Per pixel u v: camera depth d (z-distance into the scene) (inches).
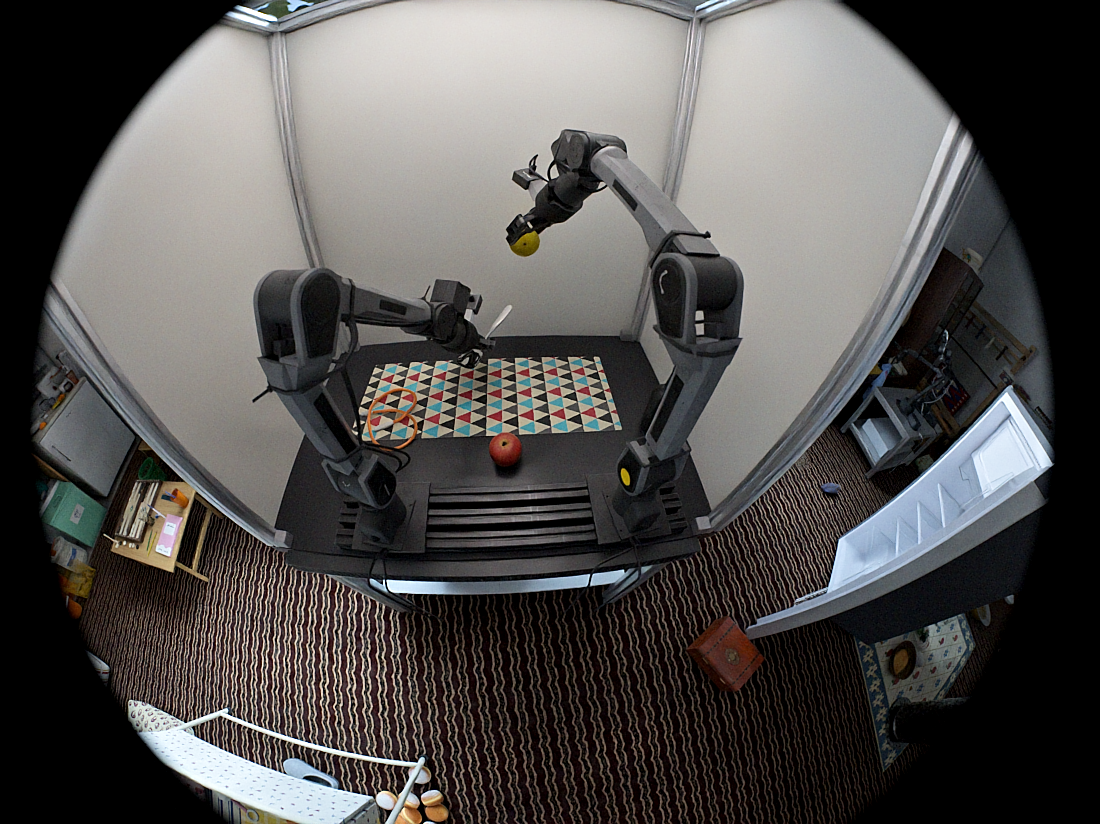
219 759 11.66
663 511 22.46
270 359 10.54
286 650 36.70
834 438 75.26
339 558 19.95
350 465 14.68
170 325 10.21
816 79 6.64
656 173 23.95
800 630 42.51
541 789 27.65
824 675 34.99
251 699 28.01
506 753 31.85
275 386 10.22
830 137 7.95
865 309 9.60
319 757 25.14
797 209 12.22
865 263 8.96
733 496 19.62
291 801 10.79
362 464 15.61
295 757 23.58
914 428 51.61
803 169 10.66
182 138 6.38
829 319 11.99
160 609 31.02
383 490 16.89
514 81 17.06
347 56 12.15
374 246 26.91
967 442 22.98
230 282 15.15
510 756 31.53
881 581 19.81
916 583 24.35
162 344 9.76
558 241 29.15
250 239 16.26
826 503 61.11
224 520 49.87
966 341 63.30
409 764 26.82
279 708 28.95
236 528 49.46
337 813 11.72
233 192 12.72
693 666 41.12
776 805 19.22
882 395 59.61
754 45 8.75
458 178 23.38
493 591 41.63
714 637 40.09
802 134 9.56
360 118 17.13
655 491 19.70
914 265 5.87
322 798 13.43
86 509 30.63
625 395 32.01
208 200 10.64
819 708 30.58
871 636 34.08
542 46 14.61
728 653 38.04
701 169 20.03
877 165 6.23
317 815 10.29
